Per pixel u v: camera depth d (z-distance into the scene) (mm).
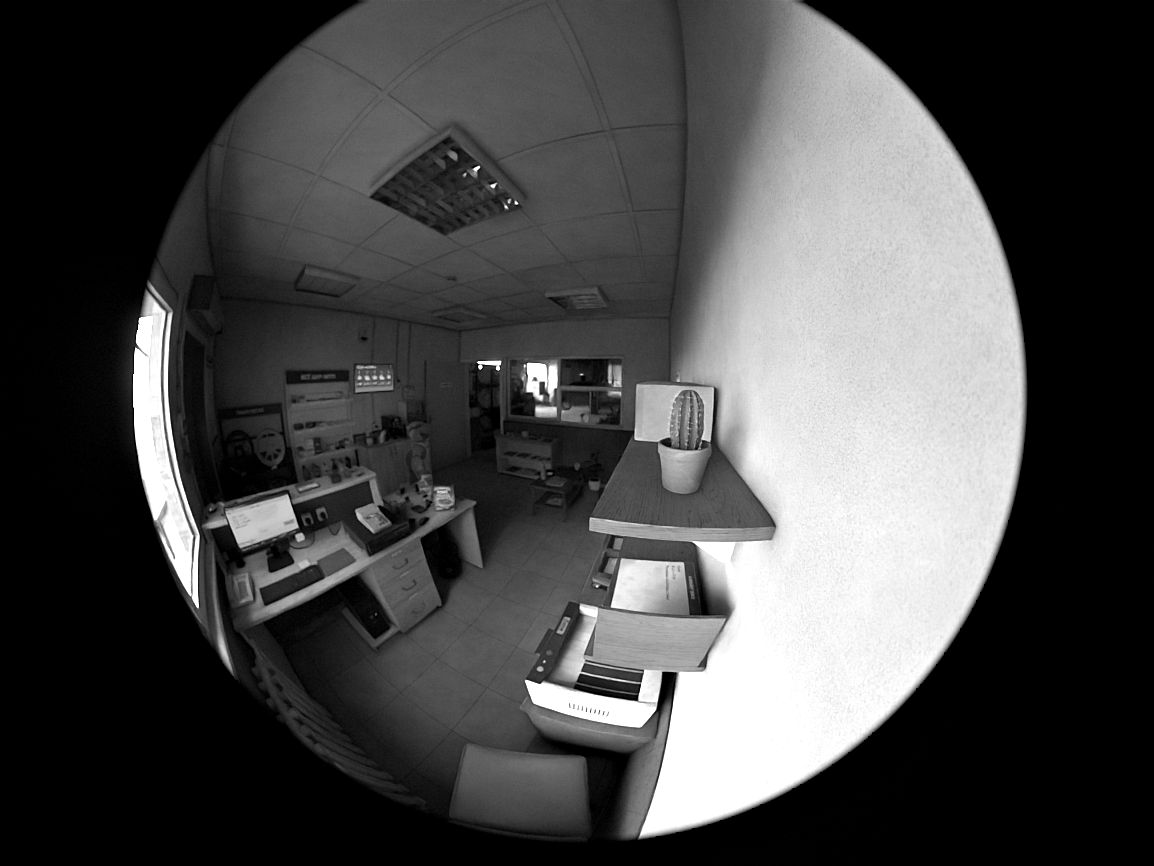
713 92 222
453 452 4675
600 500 351
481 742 334
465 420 5068
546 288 2593
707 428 641
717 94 213
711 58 138
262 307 1203
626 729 276
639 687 354
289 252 809
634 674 402
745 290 400
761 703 76
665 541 729
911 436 60
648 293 2643
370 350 2967
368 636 756
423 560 1300
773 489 267
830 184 96
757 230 292
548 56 278
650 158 751
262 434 1228
